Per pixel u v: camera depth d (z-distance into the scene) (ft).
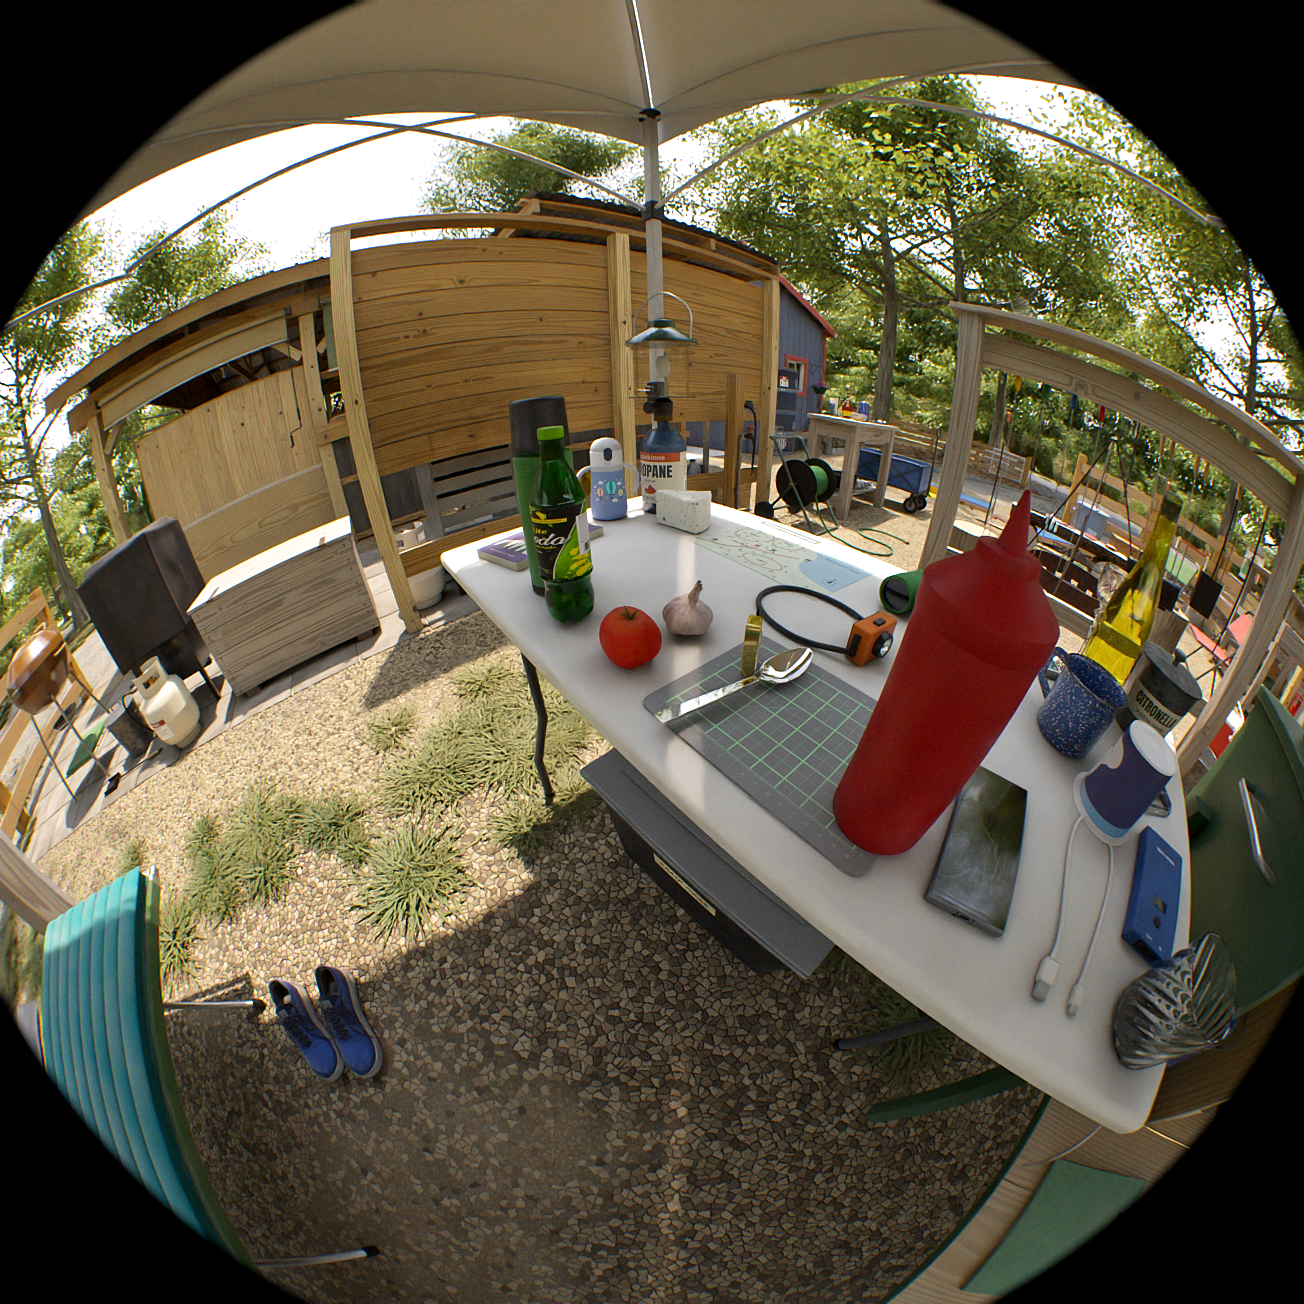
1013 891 0.610
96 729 2.998
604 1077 1.802
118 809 2.531
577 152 17.593
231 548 8.371
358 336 3.556
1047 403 56.050
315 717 4.594
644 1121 1.530
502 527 6.741
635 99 1.094
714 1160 1.258
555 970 2.455
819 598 1.746
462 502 6.316
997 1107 0.976
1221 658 2.705
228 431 6.636
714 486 9.592
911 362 83.391
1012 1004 0.422
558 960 2.522
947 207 14.814
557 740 4.261
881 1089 1.477
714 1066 1.851
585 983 2.383
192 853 2.508
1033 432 64.526
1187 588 10.581
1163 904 0.357
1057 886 0.595
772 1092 1.640
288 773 3.778
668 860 2.137
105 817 2.304
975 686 0.482
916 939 0.612
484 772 3.937
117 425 3.202
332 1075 1.314
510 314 4.747
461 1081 1.647
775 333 7.807
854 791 0.782
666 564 2.048
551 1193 1.013
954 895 0.644
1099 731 0.794
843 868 0.767
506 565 2.089
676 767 1.038
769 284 6.962
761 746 1.070
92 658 6.830
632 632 1.255
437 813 3.558
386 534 5.201
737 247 5.909
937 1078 1.402
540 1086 1.707
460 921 2.710
